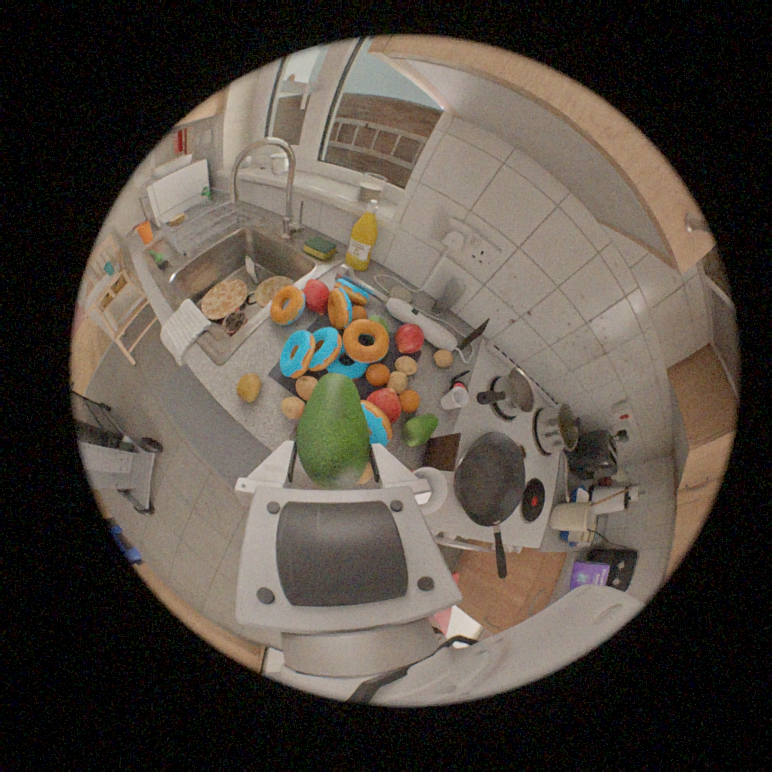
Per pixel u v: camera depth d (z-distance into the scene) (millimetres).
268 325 381
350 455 112
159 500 401
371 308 510
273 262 570
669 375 256
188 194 293
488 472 432
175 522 410
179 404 746
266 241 500
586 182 114
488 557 824
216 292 485
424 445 412
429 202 382
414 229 460
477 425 491
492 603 515
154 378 673
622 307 302
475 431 482
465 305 591
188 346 272
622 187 54
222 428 860
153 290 238
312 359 337
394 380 403
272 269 601
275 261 563
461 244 391
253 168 402
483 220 367
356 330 377
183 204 307
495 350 617
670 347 232
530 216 301
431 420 384
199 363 279
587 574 297
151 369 670
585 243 269
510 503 394
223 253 443
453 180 313
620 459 701
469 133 200
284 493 65
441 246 435
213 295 476
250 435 932
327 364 348
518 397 583
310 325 421
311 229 565
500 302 521
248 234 484
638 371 367
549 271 376
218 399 278
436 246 477
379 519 51
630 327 315
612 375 450
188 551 358
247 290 532
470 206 351
